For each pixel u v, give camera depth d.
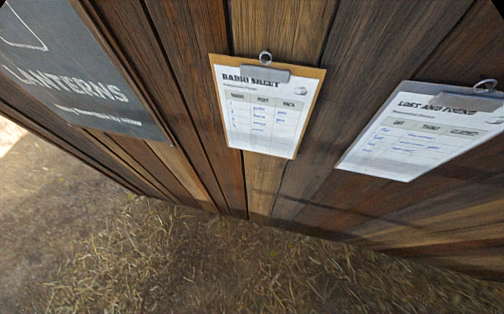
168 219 1.813
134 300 1.509
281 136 0.527
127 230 1.767
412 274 1.577
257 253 1.665
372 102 0.398
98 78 0.508
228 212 1.650
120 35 0.403
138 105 0.570
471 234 0.854
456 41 0.281
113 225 1.790
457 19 0.262
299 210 1.146
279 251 1.670
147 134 0.718
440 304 1.483
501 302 1.482
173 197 1.639
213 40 0.364
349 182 0.710
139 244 1.707
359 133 0.484
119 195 1.934
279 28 0.318
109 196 1.930
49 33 0.421
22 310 1.492
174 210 1.855
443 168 0.519
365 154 0.507
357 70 0.349
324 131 0.509
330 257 1.642
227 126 0.545
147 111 0.587
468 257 1.123
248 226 1.775
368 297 1.503
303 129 0.483
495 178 0.510
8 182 2.016
